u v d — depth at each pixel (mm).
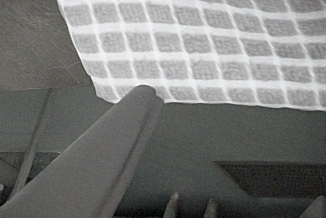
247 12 230
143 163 3132
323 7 214
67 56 444
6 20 423
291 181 2869
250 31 237
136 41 264
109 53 273
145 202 3634
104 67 278
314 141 2479
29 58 461
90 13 266
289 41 233
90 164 58
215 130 2620
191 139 2754
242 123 2506
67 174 56
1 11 415
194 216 3628
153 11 253
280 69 247
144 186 3410
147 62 268
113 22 265
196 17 245
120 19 263
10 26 428
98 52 274
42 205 51
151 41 262
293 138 2503
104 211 55
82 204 54
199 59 259
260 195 3105
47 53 448
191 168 3031
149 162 3101
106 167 59
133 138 64
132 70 273
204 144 2764
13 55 463
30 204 51
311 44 231
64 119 2918
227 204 3326
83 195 55
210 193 3251
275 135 2521
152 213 3776
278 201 3111
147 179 3308
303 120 2360
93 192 55
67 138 3106
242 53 249
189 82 267
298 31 228
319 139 2455
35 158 3474
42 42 436
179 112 2564
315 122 2349
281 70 247
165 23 254
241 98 264
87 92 2621
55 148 3264
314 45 231
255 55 246
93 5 263
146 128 67
